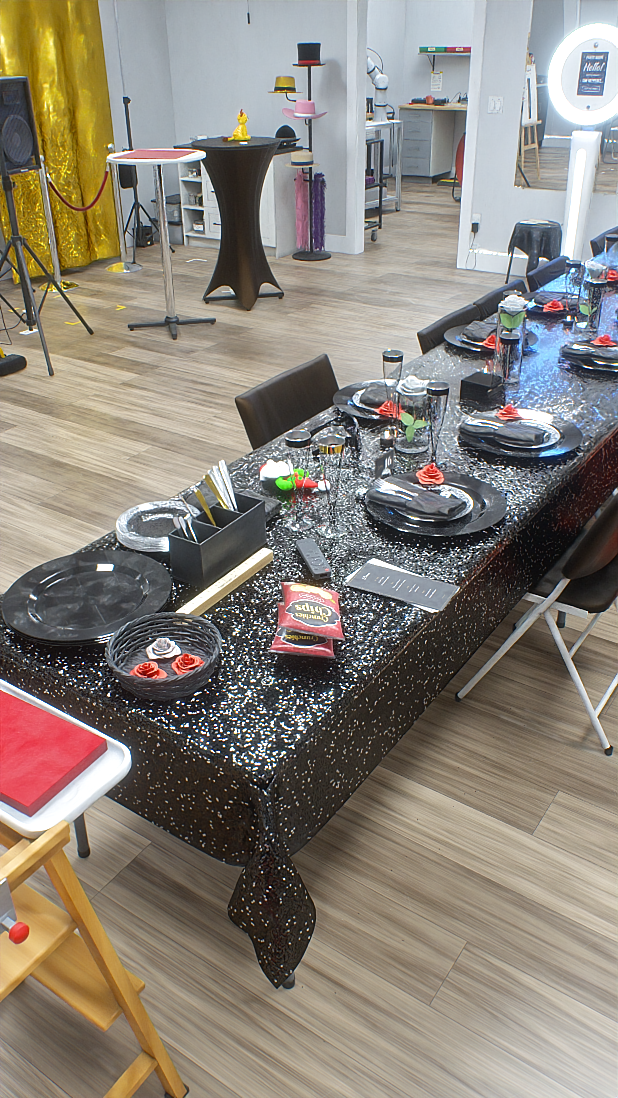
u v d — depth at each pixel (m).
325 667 1.609
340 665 1.613
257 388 2.704
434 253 7.812
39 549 3.487
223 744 1.442
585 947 1.947
